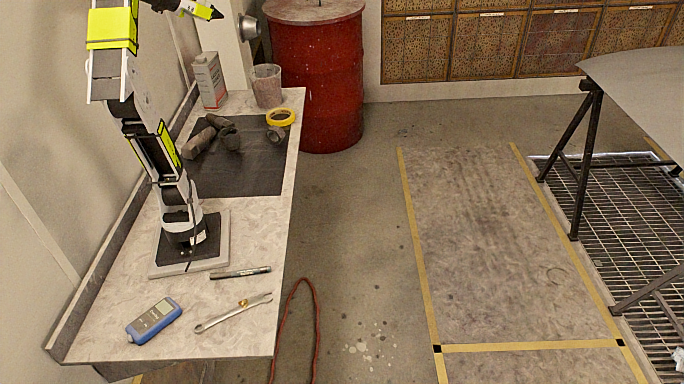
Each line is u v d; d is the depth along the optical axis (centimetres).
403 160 280.7
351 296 201.6
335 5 248.7
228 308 91.9
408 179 265.6
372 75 326.1
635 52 199.9
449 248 221.6
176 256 99.6
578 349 177.1
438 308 194.7
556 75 327.7
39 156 83.7
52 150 87.5
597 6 296.1
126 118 81.0
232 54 182.9
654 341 180.5
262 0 290.3
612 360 173.0
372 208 247.1
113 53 72.0
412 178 266.2
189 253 99.6
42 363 82.3
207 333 87.6
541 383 167.2
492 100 335.6
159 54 139.3
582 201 213.8
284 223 111.0
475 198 249.9
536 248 219.3
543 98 334.7
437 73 328.1
